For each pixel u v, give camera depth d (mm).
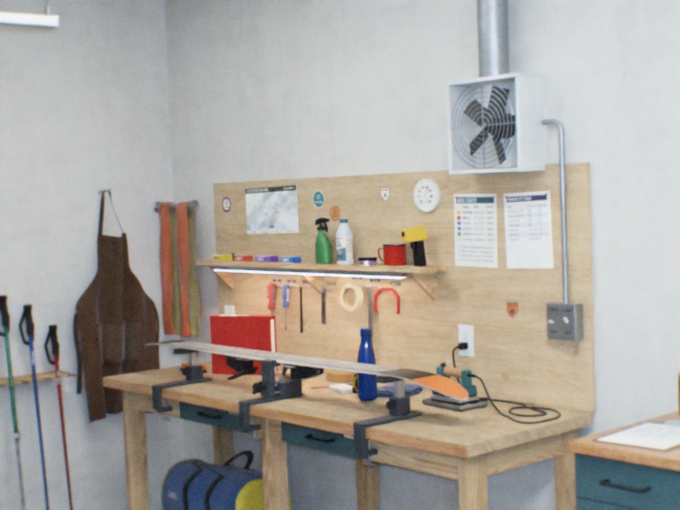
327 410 3958
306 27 4738
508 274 3974
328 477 4812
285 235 4895
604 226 3686
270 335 4763
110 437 5358
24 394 5069
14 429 4897
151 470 5508
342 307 4645
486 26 3837
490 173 4007
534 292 3892
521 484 4017
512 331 3977
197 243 5437
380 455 3701
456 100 3983
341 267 4415
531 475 3980
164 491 4967
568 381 3807
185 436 5620
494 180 3995
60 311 5179
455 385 3631
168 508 4948
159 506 5541
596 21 3660
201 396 4348
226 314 5250
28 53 5058
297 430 4019
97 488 5316
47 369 5140
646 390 3605
